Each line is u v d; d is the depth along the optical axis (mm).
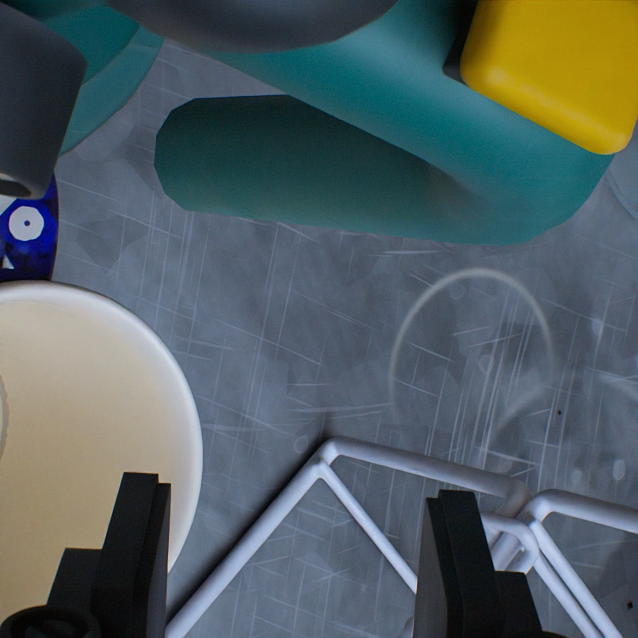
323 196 274
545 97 180
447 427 559
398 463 491
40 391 438
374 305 535
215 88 491
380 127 199
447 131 198
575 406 594
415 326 546
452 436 561
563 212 229
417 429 551
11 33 163
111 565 202
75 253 469
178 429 388
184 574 502
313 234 517
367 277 532
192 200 314
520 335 575
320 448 522
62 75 170
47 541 420
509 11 176
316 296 521
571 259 586
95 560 220
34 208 368
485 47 176
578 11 181
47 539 421
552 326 583
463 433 564
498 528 434
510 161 204
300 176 276
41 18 187
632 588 621
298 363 519
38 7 176
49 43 167
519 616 213
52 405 436
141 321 374
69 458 431
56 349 421
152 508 222
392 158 256
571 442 595
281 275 512
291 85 193
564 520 597
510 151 203
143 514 217
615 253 598
